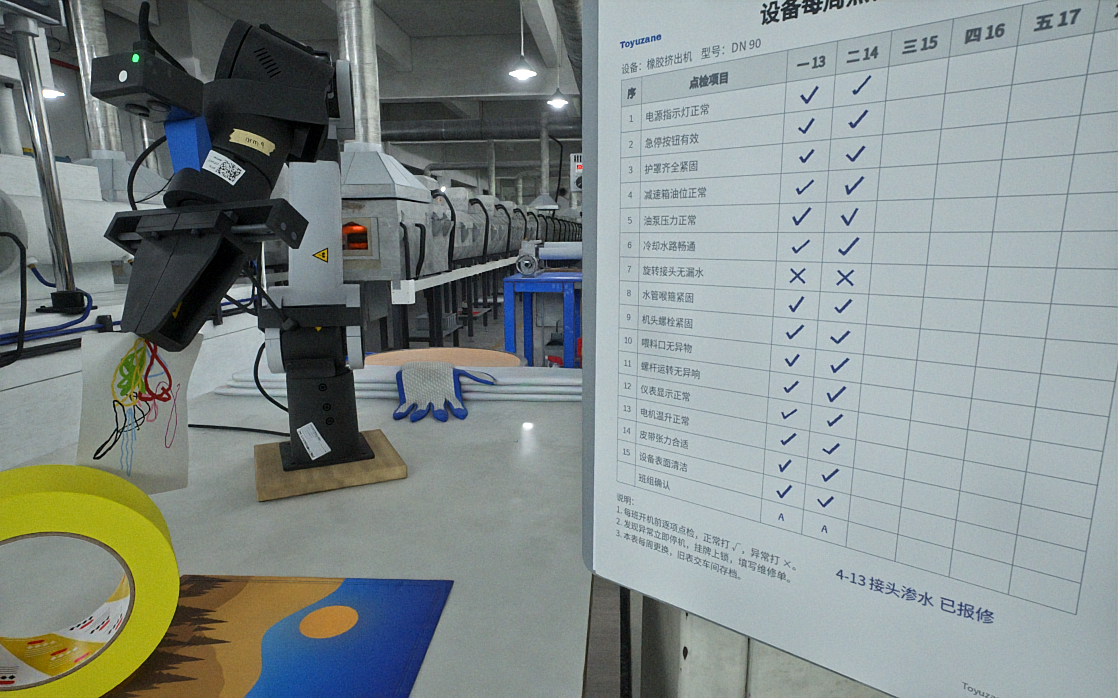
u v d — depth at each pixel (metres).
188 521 0.565
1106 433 0.198
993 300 0.212
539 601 0.441
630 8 0.280
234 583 0.462
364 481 0.645
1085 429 0.201
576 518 0.570
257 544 0.523
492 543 0.524
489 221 6.237
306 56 0.474
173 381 0.416
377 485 0.646
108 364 0.373
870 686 0.260
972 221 0.212
